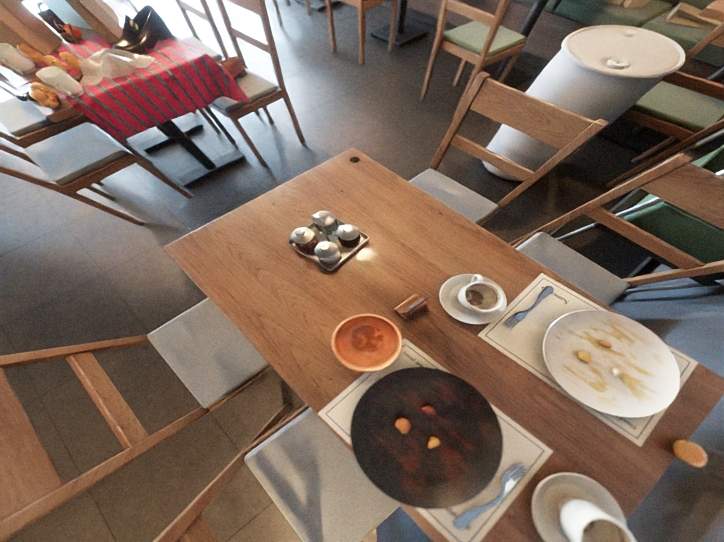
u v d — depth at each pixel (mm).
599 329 508
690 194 586
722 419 517
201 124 1812
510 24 1916
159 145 1753
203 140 1782
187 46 974
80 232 1489
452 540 393
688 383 474
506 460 432
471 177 1596
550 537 383
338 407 470
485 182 1577
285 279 576
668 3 1562
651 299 987
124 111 941
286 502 623
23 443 431
